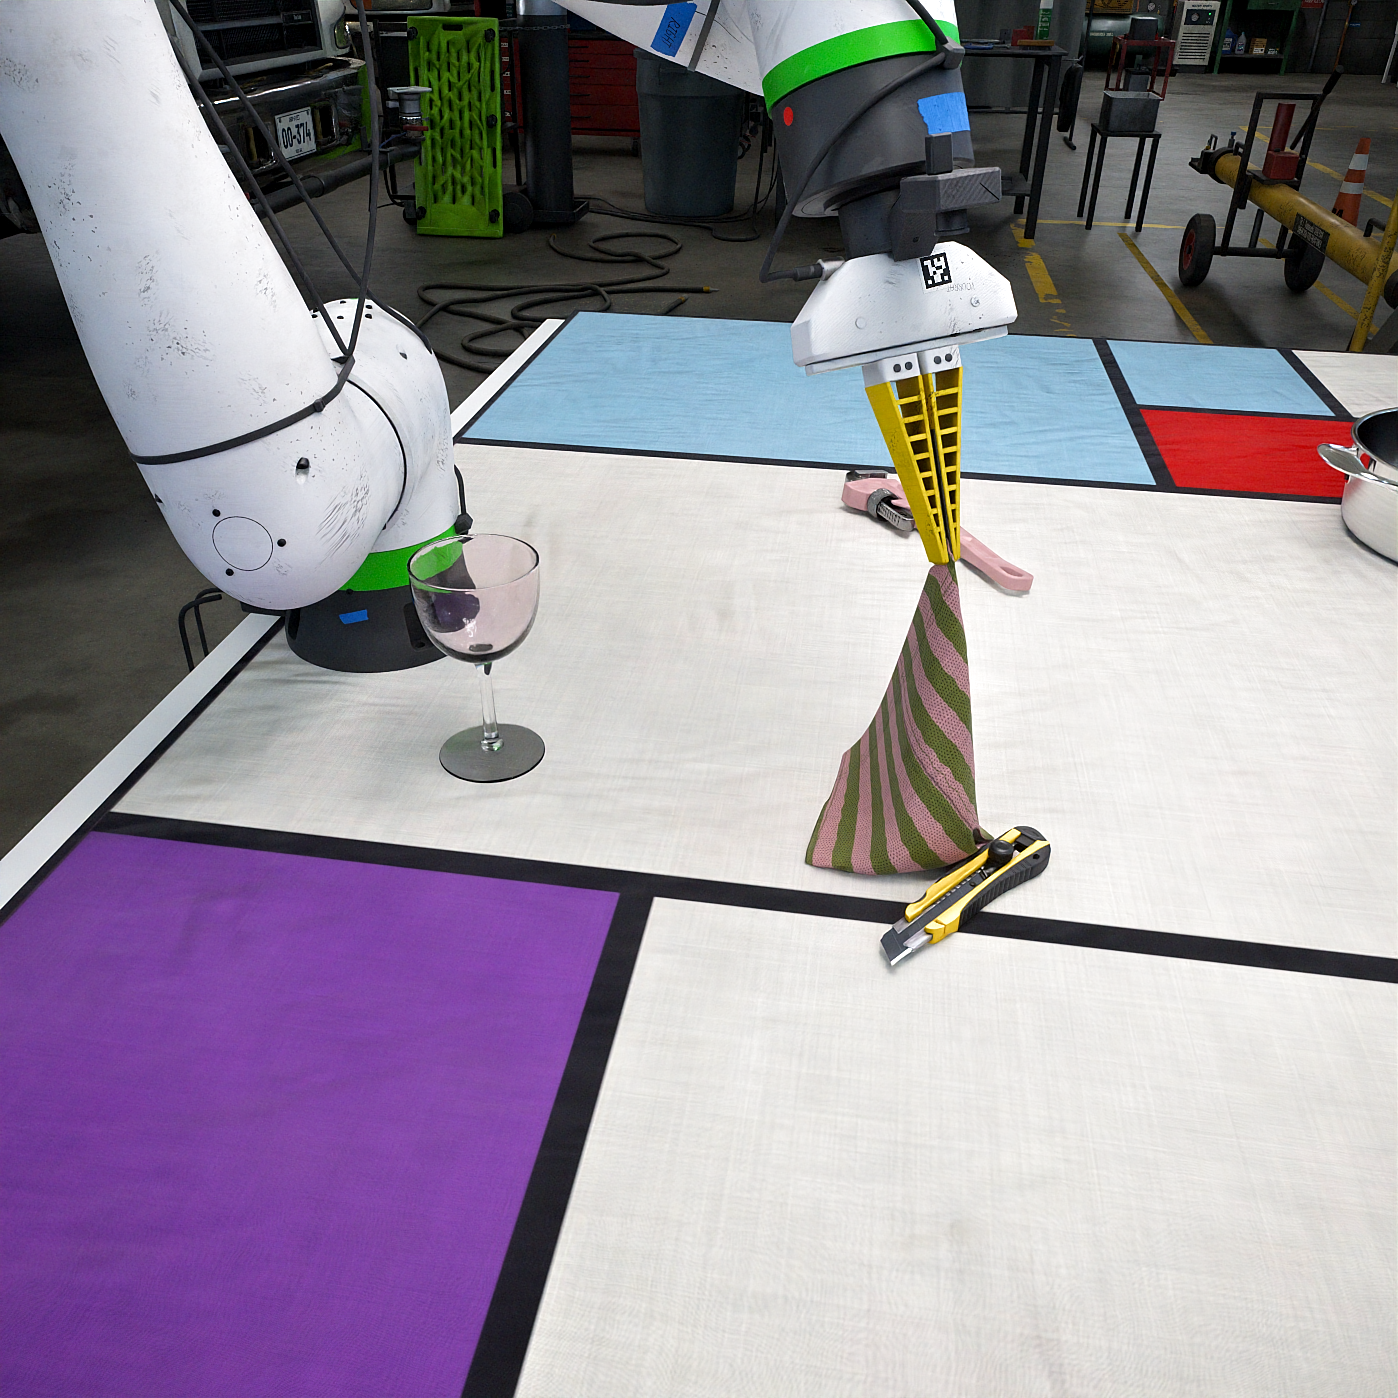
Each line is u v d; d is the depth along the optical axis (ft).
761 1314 1.608
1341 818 2.548
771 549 3.655
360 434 2.360
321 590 2.346
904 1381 1.535
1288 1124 1.879
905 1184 1.780
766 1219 1.728
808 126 1.990
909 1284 1.646
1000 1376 1.541
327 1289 1.630
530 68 19.347
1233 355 5.487
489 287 16.865
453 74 19.056
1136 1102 1.912
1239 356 5.474
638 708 2.883
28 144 1.922
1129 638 3.207
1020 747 2.761
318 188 14.634
